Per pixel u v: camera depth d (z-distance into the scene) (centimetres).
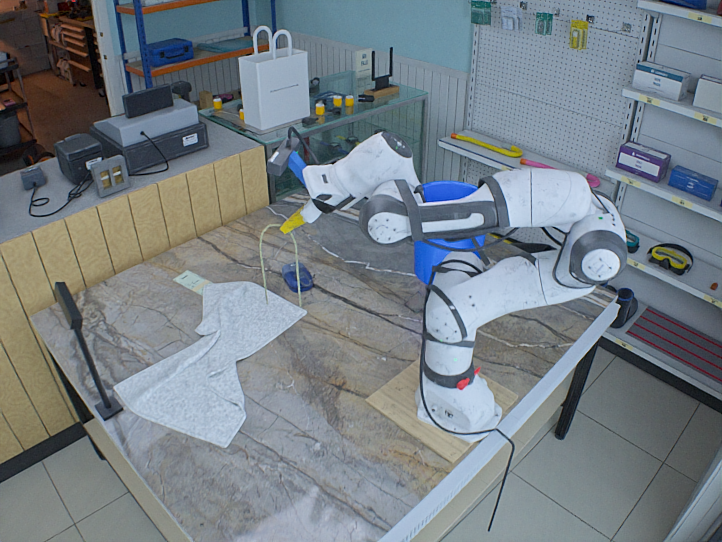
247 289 177.9
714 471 138.4
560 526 184.7
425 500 117.2
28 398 188.2
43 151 425.0
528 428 194.0
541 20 235.1
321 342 159.3
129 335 160.2
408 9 309.3
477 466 126.0
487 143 285.0
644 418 224.6
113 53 350.2
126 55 357.8
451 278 117.2
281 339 160.1
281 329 163.2
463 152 285.0
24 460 196.6
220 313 163.9
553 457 210.2
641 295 267.7
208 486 118.8
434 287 116.8
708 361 232.2
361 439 131.0
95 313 168.3
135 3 310.5
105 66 354.4
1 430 184.0
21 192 191.3
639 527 181.7
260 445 128.9
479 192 99.8
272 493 118.0
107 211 184.4
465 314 110.7
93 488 194.4
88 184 195.0
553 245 297.3
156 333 161.2
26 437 193.2
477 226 99.5
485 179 101.6
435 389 131.2
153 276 185.2
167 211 202.2
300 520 112.6
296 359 153.4
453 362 126.0
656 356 235.8
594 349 188.4
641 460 206.6
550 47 250.9
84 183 195.9
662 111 223.8
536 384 145.4
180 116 208.2
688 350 238.7
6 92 474.2
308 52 389.4
